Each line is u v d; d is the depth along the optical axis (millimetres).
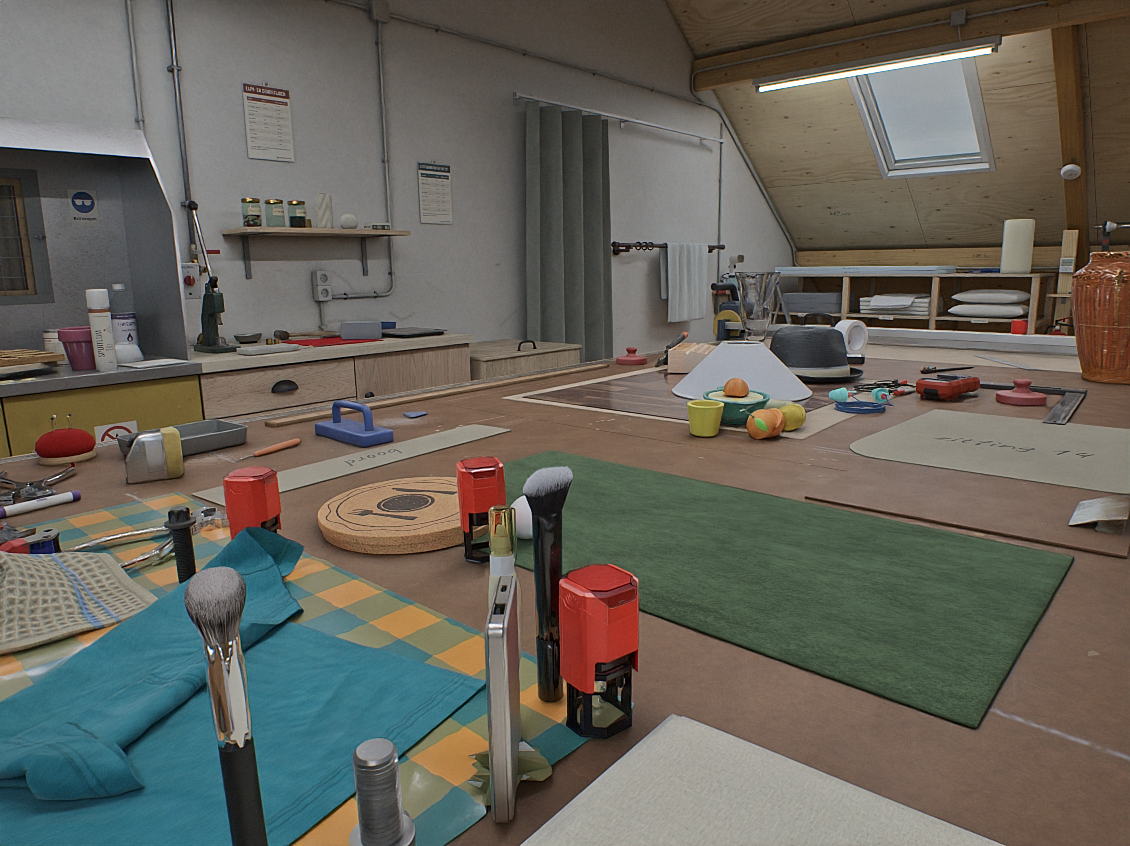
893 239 6308
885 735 439
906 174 5578
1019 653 525
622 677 459
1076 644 536
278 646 552
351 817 379
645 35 4905
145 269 2579
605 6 4576
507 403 1560
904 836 346
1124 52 4074
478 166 3984
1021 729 440
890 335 2423
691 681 502
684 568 684
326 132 3305
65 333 2213
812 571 671
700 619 586
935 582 642
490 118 4004
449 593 647
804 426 1285
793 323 7127
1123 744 422
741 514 830
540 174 4235
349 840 336
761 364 1539
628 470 1018
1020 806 376
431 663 530
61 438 1107
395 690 492
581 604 423
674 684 499
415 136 3660
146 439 998
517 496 910
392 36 3490
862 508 847
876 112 5222
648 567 688
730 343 1653
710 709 470
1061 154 4633
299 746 433
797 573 668
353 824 374
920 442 1150
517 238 4267
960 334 2282
